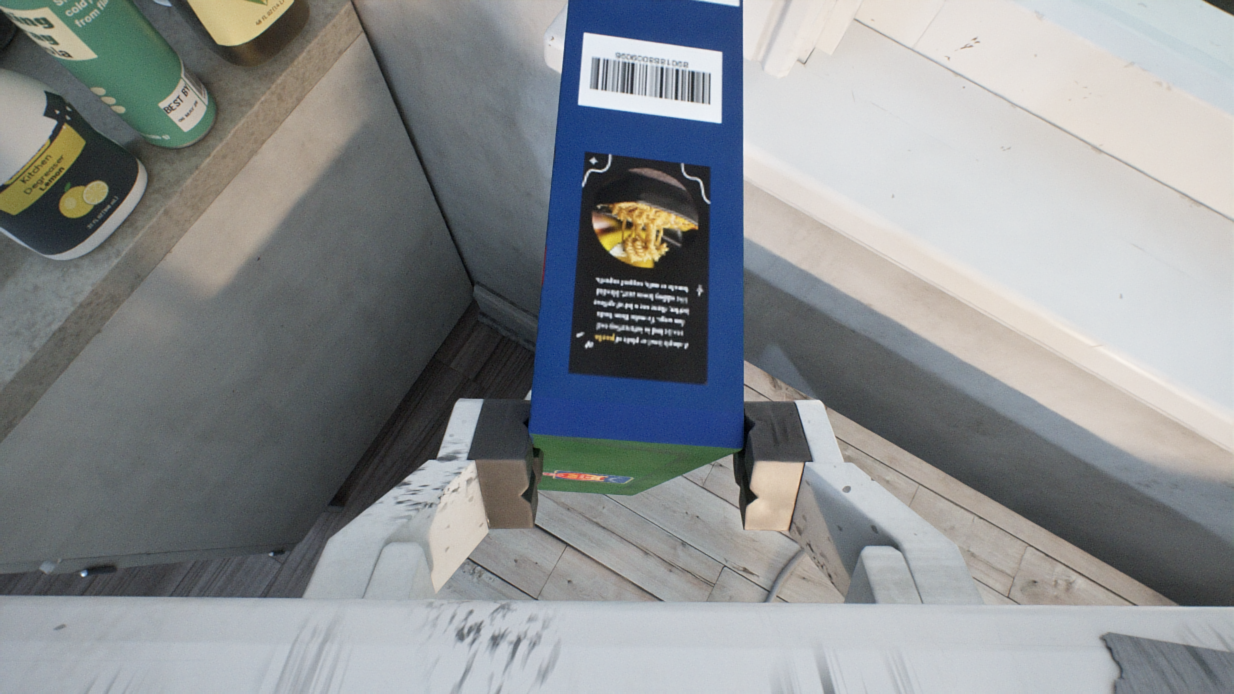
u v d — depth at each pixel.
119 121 0.558
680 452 0.119
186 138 0.547
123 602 0.077
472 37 0.575
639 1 0.136
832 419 0.543
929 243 0.375
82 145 0.473
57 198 0.474
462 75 0.642
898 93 0.400
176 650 0.071
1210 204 0.394
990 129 0.398
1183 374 0.365
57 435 0.567
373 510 0.097
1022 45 0.372
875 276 0.562
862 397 0.799
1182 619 0.074
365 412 1.178
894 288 0.562
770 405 0.117
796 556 0.508
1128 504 0.673
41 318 0.510
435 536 0.103
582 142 0.125
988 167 0.391
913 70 0.406
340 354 0.968
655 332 0.116
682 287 0.119
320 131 0.665
